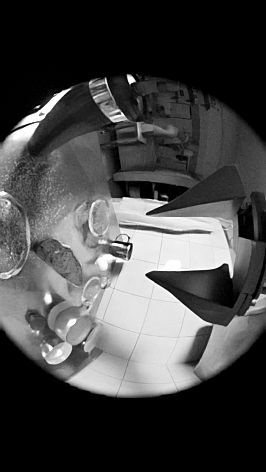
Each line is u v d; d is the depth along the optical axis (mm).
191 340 212
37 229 109
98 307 365
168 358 162
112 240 437
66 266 177
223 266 81
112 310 380
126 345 249
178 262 514
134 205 789
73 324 115
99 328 288
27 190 70
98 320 340
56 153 90
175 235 636
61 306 155
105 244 378
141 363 156
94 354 151
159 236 643
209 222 626
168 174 1530
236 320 80
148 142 1138
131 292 438
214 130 563
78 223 216
